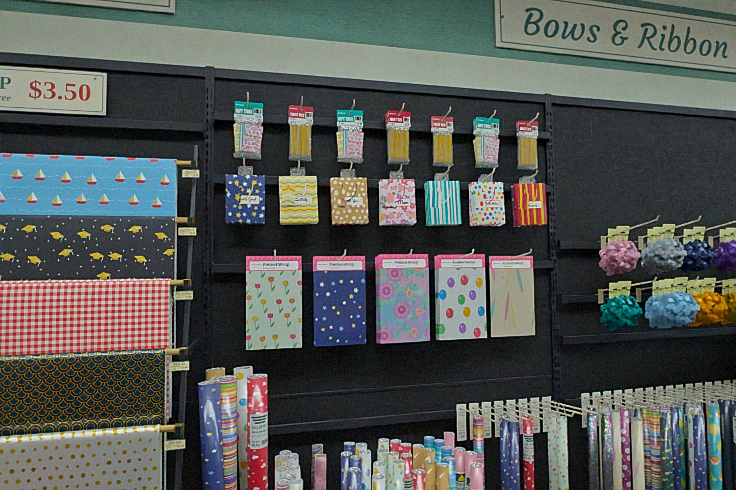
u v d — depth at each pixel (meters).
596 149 1.801
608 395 1.703
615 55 1.926
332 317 1.458
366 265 1.538
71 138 1.386
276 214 1.512
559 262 1.738
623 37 1.940
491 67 1.806
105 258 1.252
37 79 1.359
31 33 1.448
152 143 1.437
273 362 1.485
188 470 1.411
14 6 1.441
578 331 1.741
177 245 1.438
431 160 1.643
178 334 1.426
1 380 1.081
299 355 1.505
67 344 1.164
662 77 1.991
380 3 1.716
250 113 1.438
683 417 1.726
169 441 1.103
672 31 2.001
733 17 2.101
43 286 1.163
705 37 2.041
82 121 1.366
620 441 1.595
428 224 1.557
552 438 1.602
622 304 1.607
